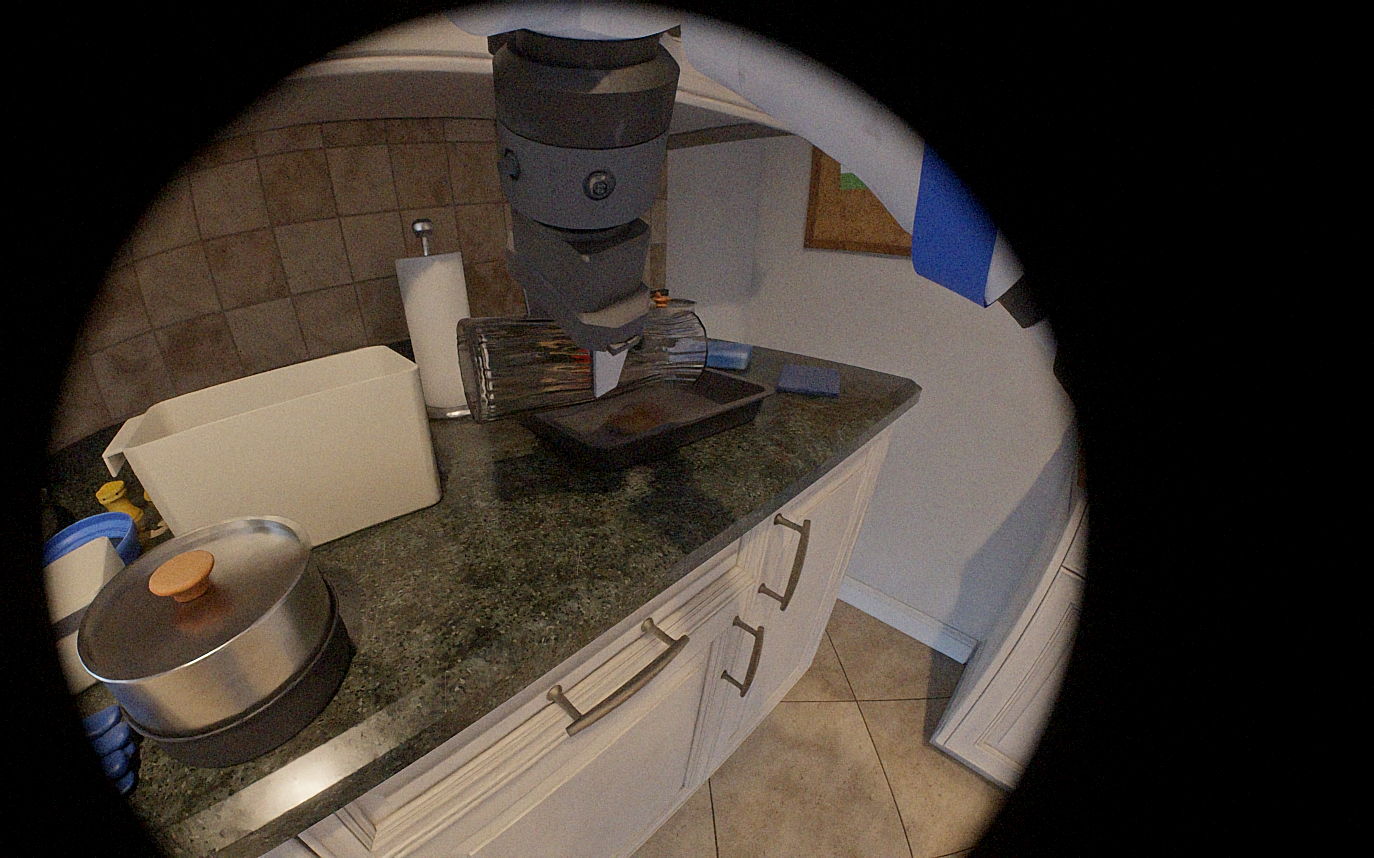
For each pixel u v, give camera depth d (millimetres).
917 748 1077
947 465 1137
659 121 186
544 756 473
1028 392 910
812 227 1150
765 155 1167
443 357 691
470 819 433
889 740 1110
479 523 464
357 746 272
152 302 538
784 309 1332
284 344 677
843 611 1511
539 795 510
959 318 978
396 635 342
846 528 905
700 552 434
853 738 1130
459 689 307
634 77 164
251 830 232
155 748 260
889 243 1025
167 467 336
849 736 1137
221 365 632
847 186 1037
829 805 996
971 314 952
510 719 400
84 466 545
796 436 588
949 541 1203
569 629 351
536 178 205
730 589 611
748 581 632
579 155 189
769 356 919
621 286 270
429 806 379
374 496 453
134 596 260
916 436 1176
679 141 931
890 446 1245
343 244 670
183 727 224
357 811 330
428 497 488
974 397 1022
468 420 714
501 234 824
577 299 268
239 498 381
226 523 319
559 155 191
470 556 419
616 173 199
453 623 349
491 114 682
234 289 602
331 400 388
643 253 257
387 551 434
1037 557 895
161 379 586
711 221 1165
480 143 727
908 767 1040
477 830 443
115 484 498
